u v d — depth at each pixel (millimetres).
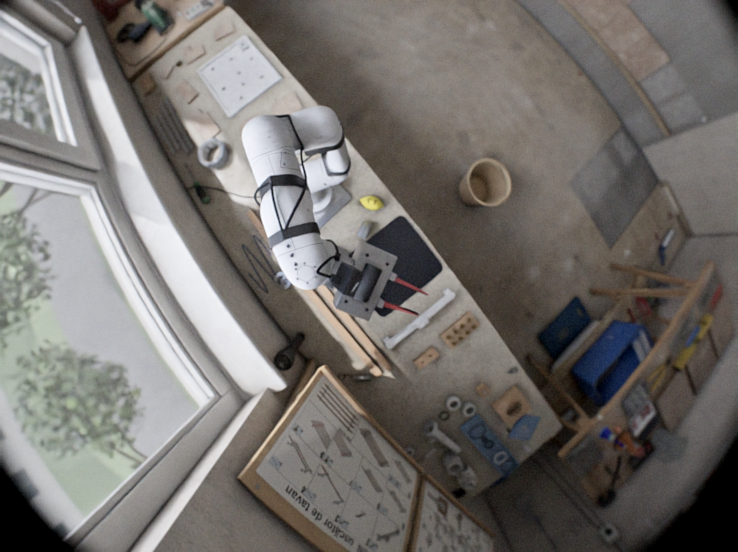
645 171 1783
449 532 522
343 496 435
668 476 694
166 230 658
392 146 1775
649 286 1566
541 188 1757
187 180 967
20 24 469
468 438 894
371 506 455
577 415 1423
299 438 470
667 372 881
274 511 332
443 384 912
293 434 467
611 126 1799
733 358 808
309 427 506
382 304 502
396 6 1866
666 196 1757
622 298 1439
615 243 1728
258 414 524
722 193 1257
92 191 594
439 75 1817
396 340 885
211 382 575
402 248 945
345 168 644
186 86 990
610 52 1500
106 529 180
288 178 397
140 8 988
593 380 1191
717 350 867
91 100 692
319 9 1864
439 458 887
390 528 438
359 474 501
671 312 1402
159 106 992
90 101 691
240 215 957
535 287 1706
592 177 1775
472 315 915
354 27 1848
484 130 1786
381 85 1809
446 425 899
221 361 634
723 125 1047
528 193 1754
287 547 302
